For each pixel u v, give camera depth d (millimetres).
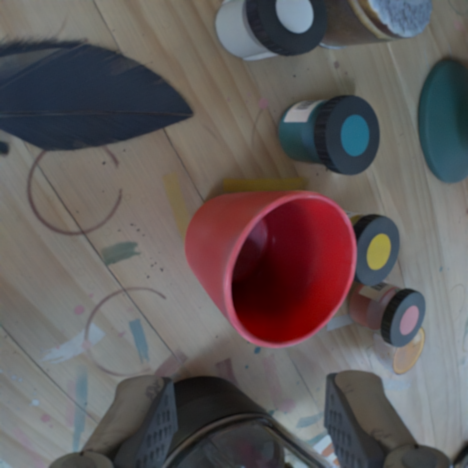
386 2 263
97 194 286
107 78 268
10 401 279
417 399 609
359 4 268
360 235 338
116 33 264
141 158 297
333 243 305
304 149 330
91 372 312
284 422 445
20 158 252
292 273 336
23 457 292
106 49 264
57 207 273
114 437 71
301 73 352
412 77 433
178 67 295
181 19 286
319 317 299
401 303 393
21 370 280
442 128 443
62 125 259
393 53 409
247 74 325
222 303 251
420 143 460
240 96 327
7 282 264
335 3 282
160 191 311
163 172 308
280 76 342
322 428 486
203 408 316
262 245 361
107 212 293
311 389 454
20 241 264
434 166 467
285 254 346
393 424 72
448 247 546
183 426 301
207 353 367
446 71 439
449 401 692
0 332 267
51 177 266
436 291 554
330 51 364
